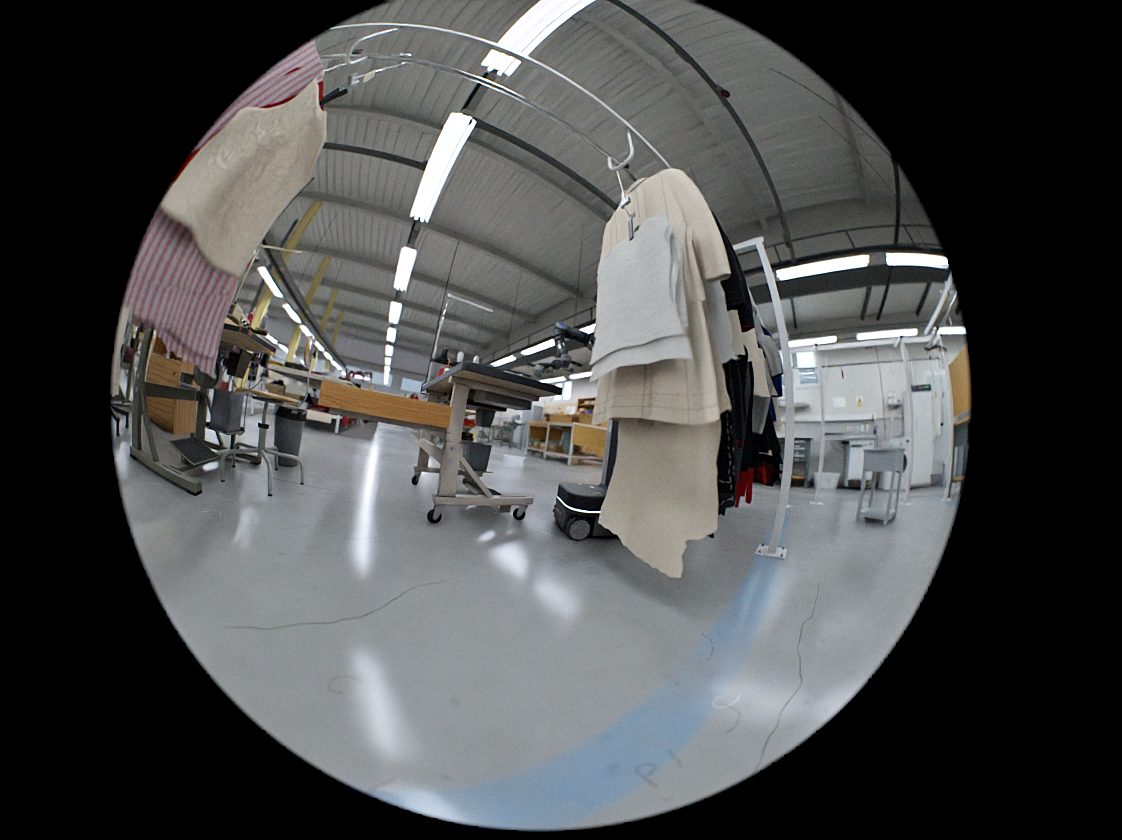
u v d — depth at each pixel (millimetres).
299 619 251
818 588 395
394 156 1533
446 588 613
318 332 8469
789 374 952
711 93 1468
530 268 8557
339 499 1034
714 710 150
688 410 584
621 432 915
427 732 132
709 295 668
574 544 1124
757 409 1260
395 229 6727
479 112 2936
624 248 797
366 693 167
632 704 231
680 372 615
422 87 1995
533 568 843
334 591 410
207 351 235
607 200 2092
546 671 343
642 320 674
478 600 588
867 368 2112
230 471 667
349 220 5808
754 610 448
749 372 1249
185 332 147
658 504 693
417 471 1753
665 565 598
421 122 2850
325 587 407
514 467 3764
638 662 358
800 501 1880
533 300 11374
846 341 2539
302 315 6704
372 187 4645
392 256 8275
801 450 2951
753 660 246
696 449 630
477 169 4552
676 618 515
